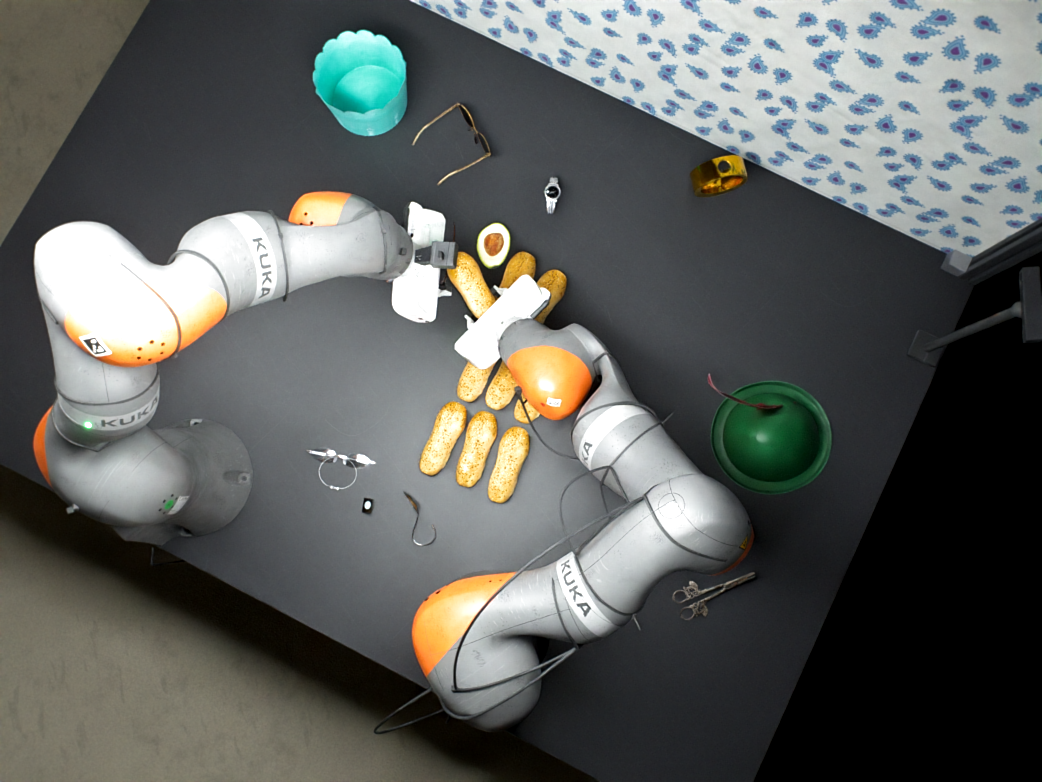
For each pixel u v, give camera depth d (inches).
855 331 72.81
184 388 72.30
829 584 69.90
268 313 73.18
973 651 55.72
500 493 69.07
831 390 72.12
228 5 77.12
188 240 47.71
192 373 72.47
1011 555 57.01
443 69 76.21
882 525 79.49
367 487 71.10
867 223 74.13
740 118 69.43
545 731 68.37
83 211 74.48
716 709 68.57
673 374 72.35
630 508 49.64
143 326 42.83
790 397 71.85
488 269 73.66
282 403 72.10
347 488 71.09
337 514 70.80
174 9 77.08
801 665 69.03
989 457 66.49
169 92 75.98
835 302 73.17
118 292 42.58
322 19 76.91
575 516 70.72
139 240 74.10
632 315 73.06
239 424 71.86
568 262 73.73
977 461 68.03
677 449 54.14
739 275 73.52
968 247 71.23
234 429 71.80
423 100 75.81
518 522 70.67
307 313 73.17
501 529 70.59
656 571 48.61
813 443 69.47
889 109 59.52
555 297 71.56
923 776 54.20
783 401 69.39
